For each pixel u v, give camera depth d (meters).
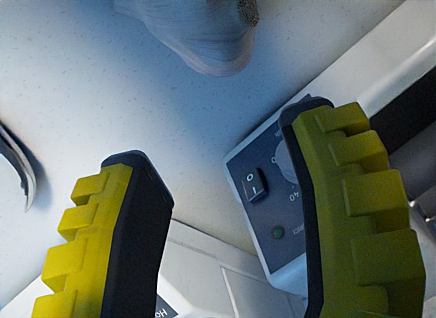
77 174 0.300
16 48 0.212
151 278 0.108
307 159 0.085
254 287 0.374
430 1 0.188
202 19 0.162
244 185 0.265
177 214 0.358
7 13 0.194
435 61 0.193
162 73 0.242
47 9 0.197
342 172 0.078
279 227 0.242
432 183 0.213
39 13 0.198
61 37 0.212
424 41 0.188
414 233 0.062
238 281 0.359
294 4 0.211
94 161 0.293
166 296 0.293
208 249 0.352
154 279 0.110
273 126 0.260
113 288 0.091
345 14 0.218
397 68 0.199
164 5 0.161
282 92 0.266
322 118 0.088
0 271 0.383
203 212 0.362
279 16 0.217
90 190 0.112
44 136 0.267
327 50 0.240
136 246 0.105
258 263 0.406
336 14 0.218
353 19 0.222
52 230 0.348
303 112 0.092
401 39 0.198
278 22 0.221
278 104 0.274
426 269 0.268
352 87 0.220
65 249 0.103
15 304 0.394
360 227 0.069
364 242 0.066
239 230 0.394
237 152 0.281
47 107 0.249
